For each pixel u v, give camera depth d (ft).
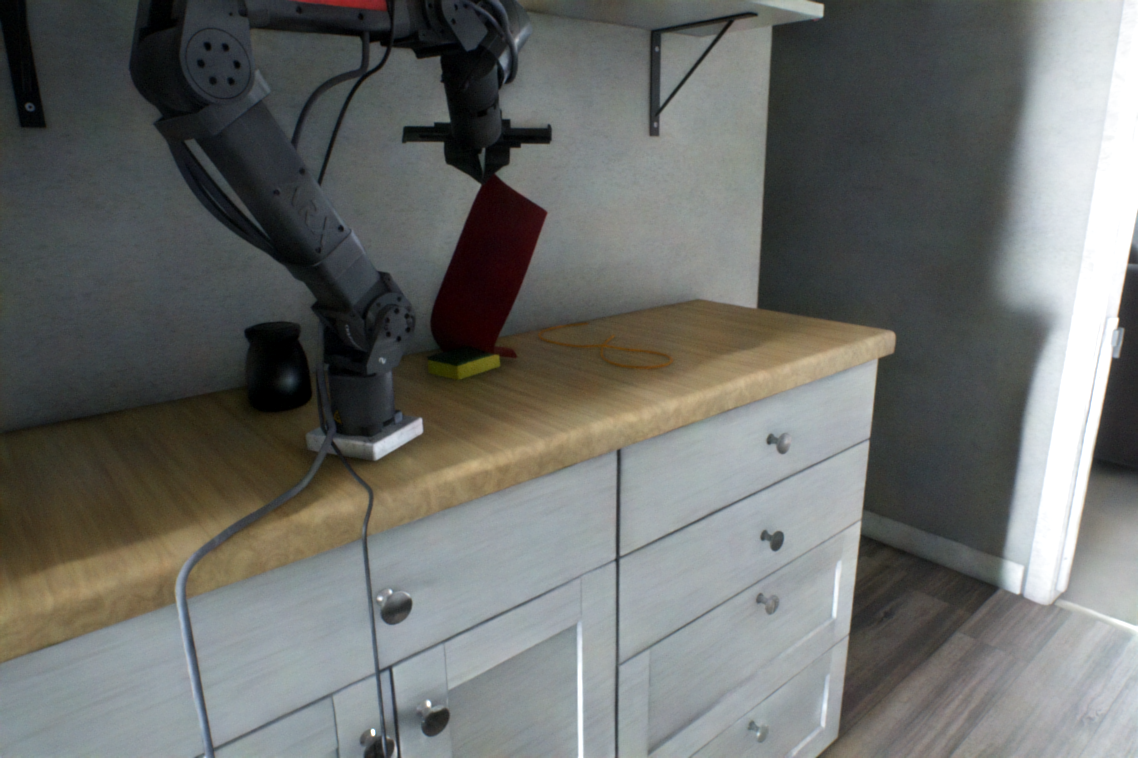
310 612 2.086
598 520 2.799
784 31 7.587
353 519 2.029
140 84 1.852
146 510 1.978
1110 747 5.007
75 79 2.515
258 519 1.921
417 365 3.375
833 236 7.599
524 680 2.745
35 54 2.431
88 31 2.511
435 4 2.275
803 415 3.622
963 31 6.321
